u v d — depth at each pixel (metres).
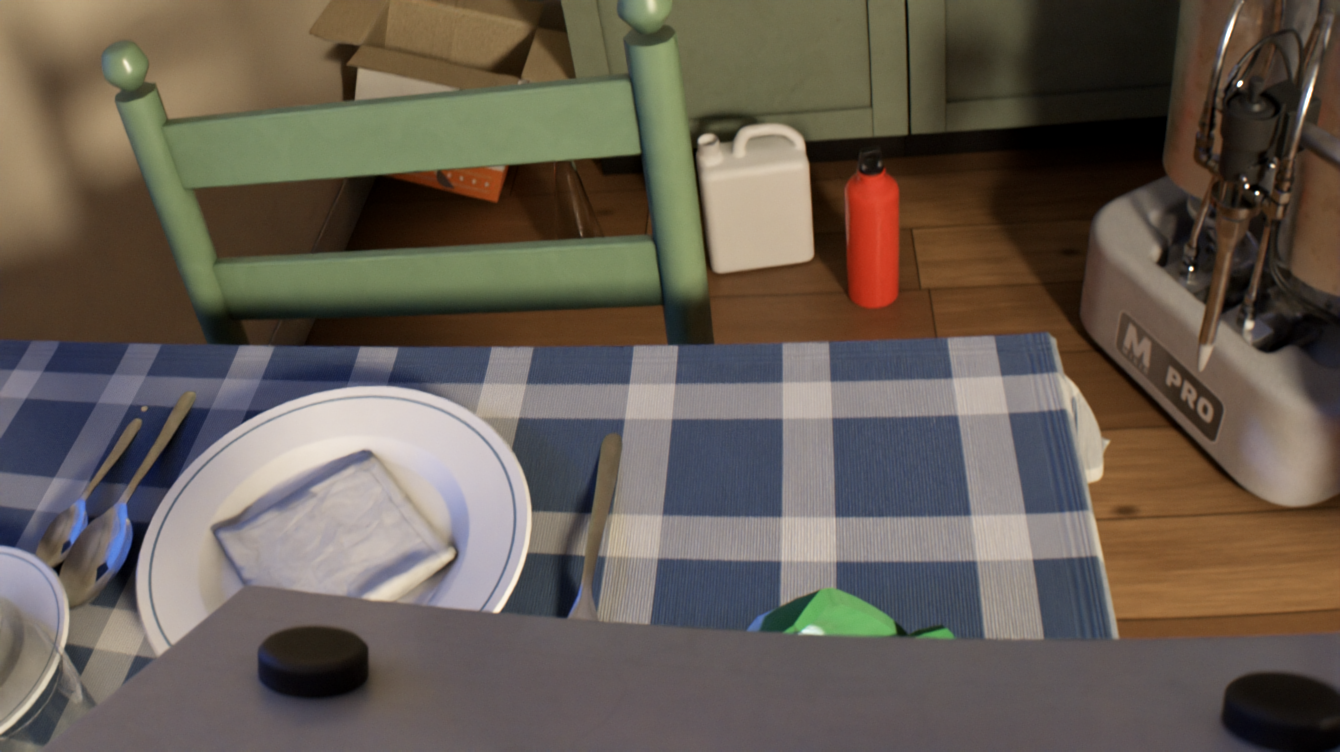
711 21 1.736
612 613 0.514
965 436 0.530
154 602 0.573
